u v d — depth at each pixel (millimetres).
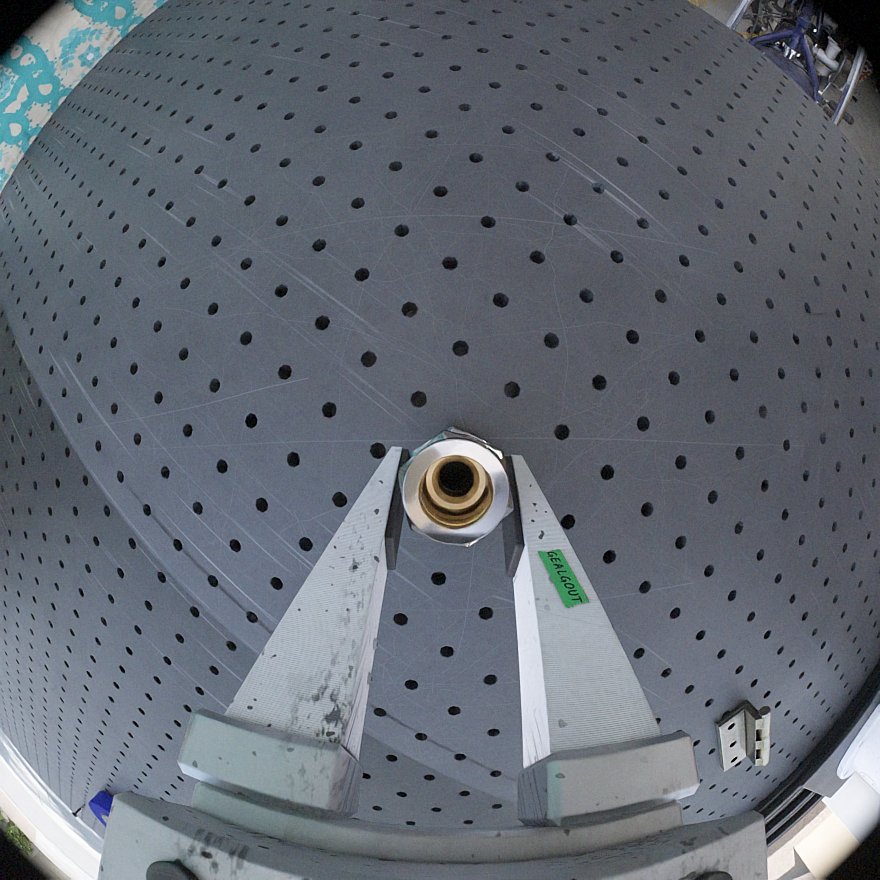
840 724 136
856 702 135
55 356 155
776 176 129
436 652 151
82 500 158
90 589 162
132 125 146
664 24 123
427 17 134
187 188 146
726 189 133
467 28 133
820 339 133
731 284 136
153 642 160
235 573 154
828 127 117
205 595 156
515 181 139
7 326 160
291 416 149
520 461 103
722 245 135
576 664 56
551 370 143
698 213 135
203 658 158
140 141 146
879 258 123
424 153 140
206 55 141
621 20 126
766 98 122
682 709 147
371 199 143
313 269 146
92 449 156
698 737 148
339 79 139
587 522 145
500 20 132
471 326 144
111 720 170
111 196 149
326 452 149
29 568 166
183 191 146
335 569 71
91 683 168
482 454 80
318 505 150
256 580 154
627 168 136
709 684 146
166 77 143
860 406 133
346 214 144
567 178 138
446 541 81
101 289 152
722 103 127
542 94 135
